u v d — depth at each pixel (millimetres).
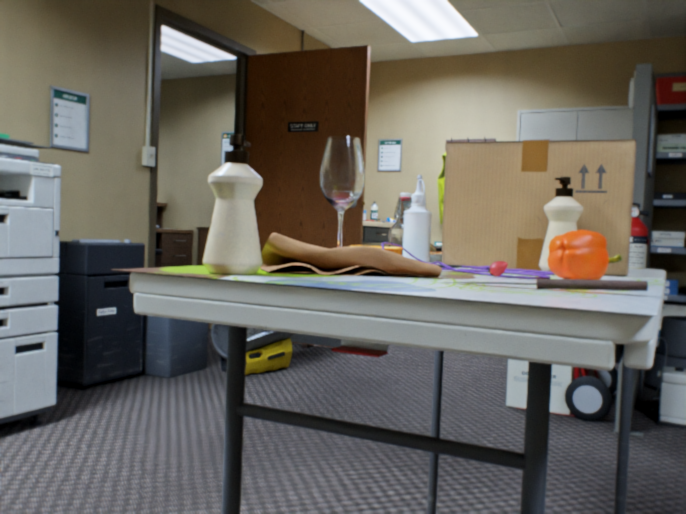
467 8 4758
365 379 3635
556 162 1247
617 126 4952
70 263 3153
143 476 2103
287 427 2690
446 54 5976
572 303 626
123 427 2600
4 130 3089
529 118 5235
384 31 5376
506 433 2734
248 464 2249
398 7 4784
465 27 5175
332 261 919
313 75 4556
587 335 582
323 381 3544
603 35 5245
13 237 2398
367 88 4413
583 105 5496
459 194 1321
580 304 620
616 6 4606
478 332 625
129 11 3741
